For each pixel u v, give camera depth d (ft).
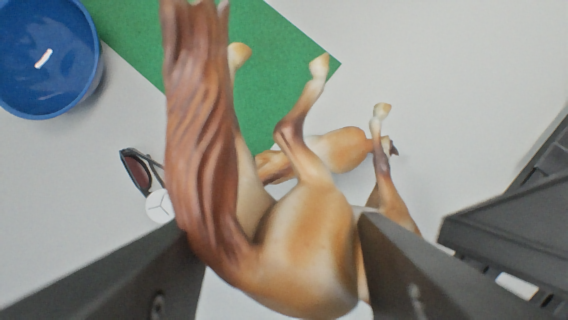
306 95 0.435
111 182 1.551
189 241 0.283
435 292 0.180
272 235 0.323
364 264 0.345
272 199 0.413
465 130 1.325
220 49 0.298
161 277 0.224
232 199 0.294
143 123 1.521
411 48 1.348
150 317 0.206
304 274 0.316
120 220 1.548
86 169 1.568
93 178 1.563
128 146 1.534
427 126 1.345
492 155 1.313
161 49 1.490
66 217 1.588
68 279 0.179
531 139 1.292
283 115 1.417
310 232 0.336
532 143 1.291
